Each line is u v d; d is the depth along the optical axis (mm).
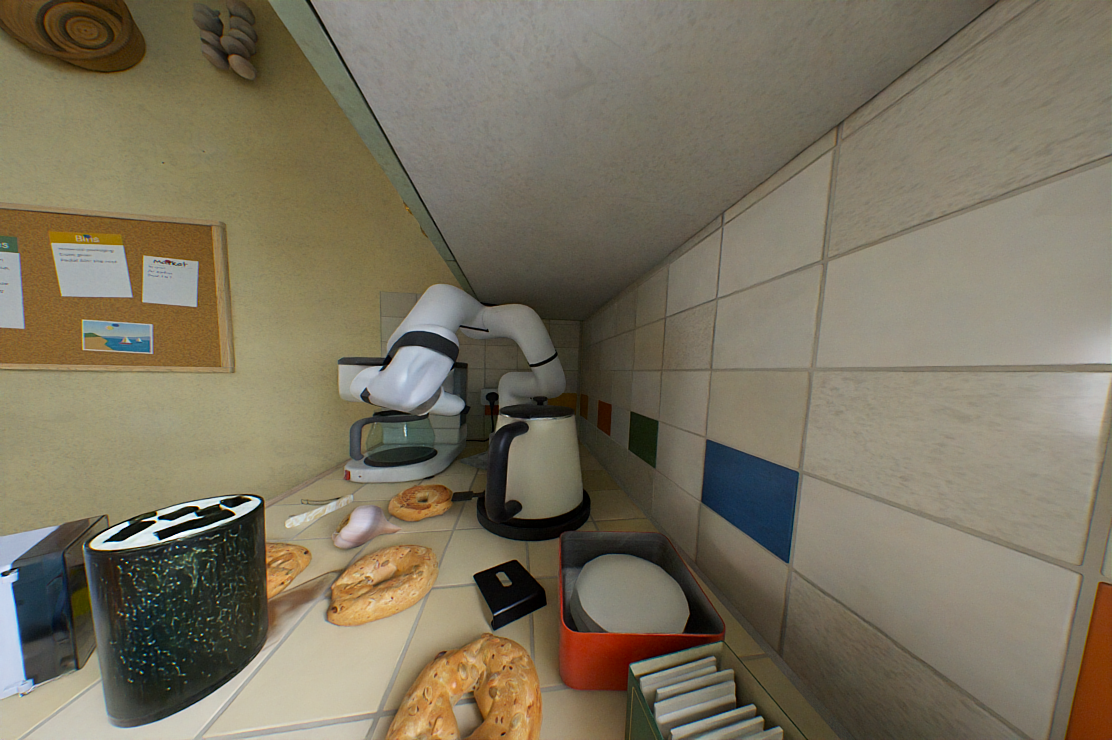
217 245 703
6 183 648
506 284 511
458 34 131
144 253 688
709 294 292
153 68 668
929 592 133
